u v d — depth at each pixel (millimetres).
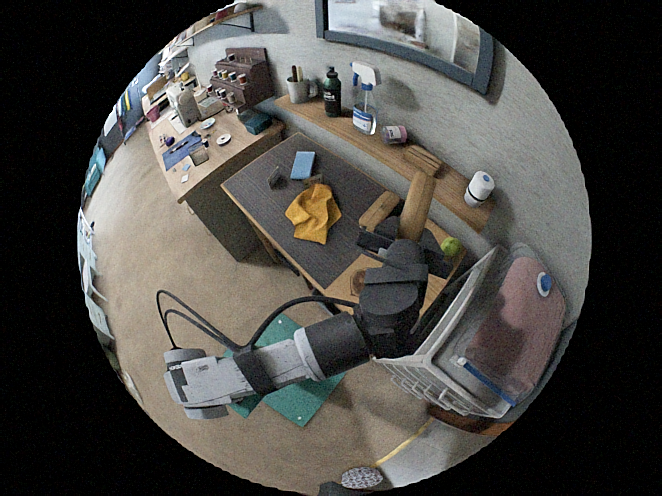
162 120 1254
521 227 478
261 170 869
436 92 433
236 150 956
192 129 1097
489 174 477
